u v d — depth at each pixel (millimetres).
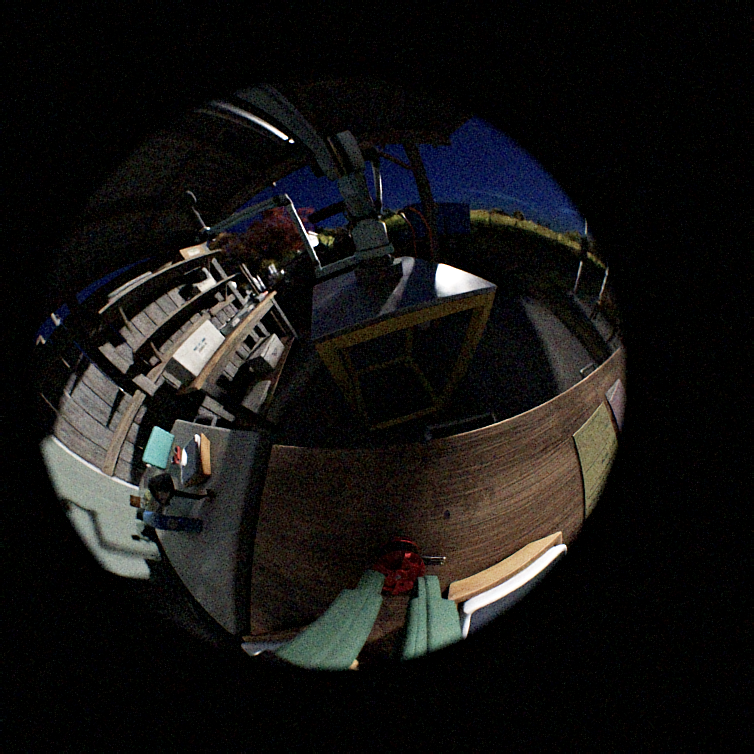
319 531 85
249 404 1227
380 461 111
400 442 820
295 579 51
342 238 3789
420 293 252
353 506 93
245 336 1073
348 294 376
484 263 1856
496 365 766
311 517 95
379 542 65
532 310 729
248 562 117
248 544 135
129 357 467
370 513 85
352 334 281
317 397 1335
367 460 116
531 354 587
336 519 89
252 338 1823
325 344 292
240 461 229
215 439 296
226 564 83
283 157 385
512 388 600
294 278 7857
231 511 160
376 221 248
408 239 3226
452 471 79
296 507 105
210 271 1174
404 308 239
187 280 918
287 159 403
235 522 146
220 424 1146
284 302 4435
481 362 854
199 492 200
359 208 194
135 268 381
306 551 72
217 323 1307
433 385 957
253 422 1042
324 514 95
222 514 158
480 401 707
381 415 994
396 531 67
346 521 86
